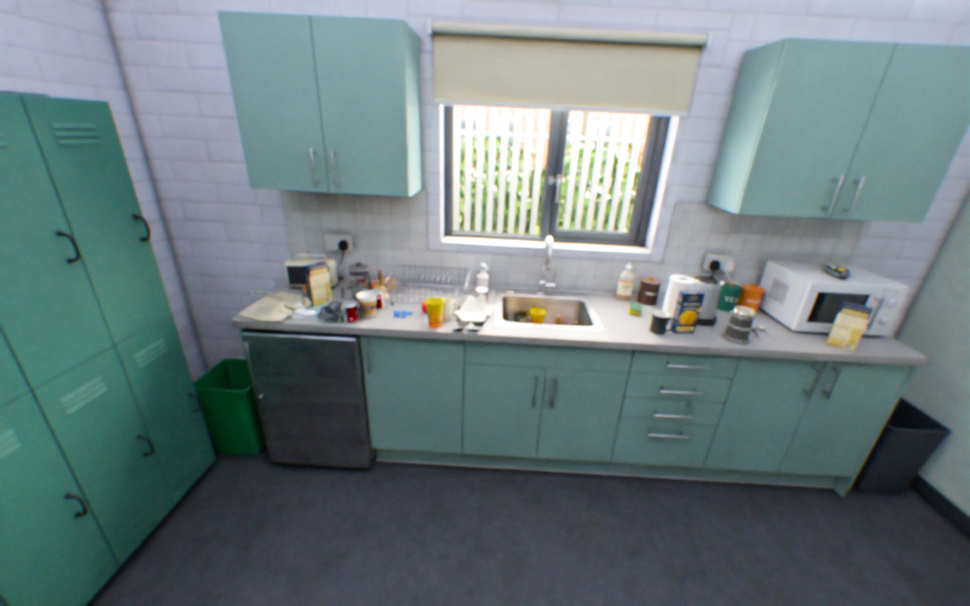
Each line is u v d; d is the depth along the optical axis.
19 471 1.275
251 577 1.693
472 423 2.103
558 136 2.174
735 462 2.151
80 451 1.462
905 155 1.762
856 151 1.762
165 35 1.950
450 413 2.082
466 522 1.977
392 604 1.623
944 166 1.775
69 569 1.446
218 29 1.932
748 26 1.860
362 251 2.343
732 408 2.013
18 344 1.254
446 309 1.917
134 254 1.635
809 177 1.811
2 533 1.239
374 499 2.074
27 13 1.613
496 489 2.168
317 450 2.160
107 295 1.531
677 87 1.950
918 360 1.827
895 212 1.860
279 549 1.809
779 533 2.001
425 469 2.272
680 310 1.888
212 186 2.232
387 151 1.825
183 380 1.931
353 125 1.786
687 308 1.887
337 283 2.345
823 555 1.904
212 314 2.552
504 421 2.091
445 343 1.917
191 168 2.197
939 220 2.180
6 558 1.253
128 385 1.641
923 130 1.721
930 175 1.791
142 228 1.665
